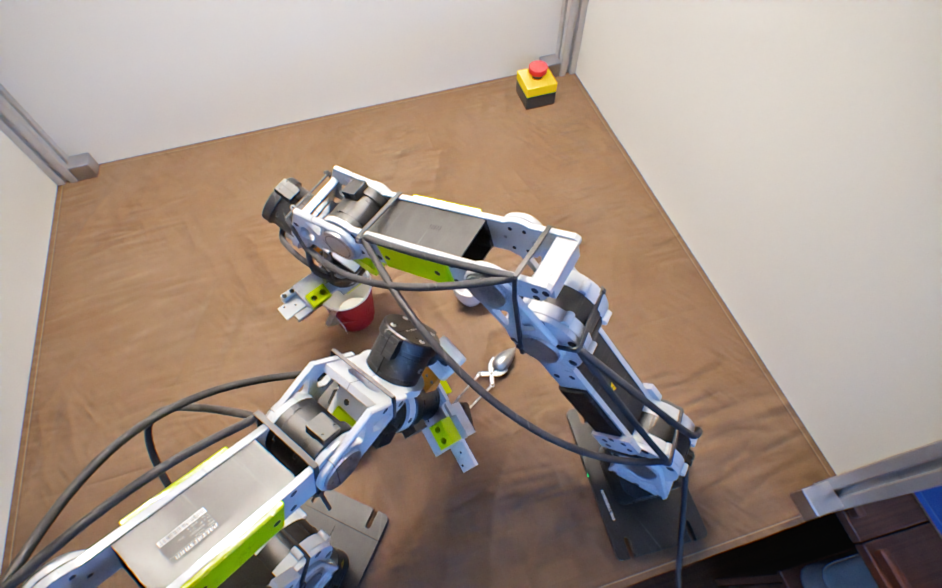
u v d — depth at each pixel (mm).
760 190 727
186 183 1045
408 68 1102
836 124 587
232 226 985
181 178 1052
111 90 961
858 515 759
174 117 1041
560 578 671
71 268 943
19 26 835
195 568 346
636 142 1014
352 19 981
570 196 1004
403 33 1034
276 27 953
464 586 669
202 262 943
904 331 573
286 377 491
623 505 705
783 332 757
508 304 455
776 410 778
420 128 1112
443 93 1169
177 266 940
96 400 811
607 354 548
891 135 530
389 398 468
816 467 735
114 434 783
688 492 712
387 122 1124
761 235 749
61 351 857
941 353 539
